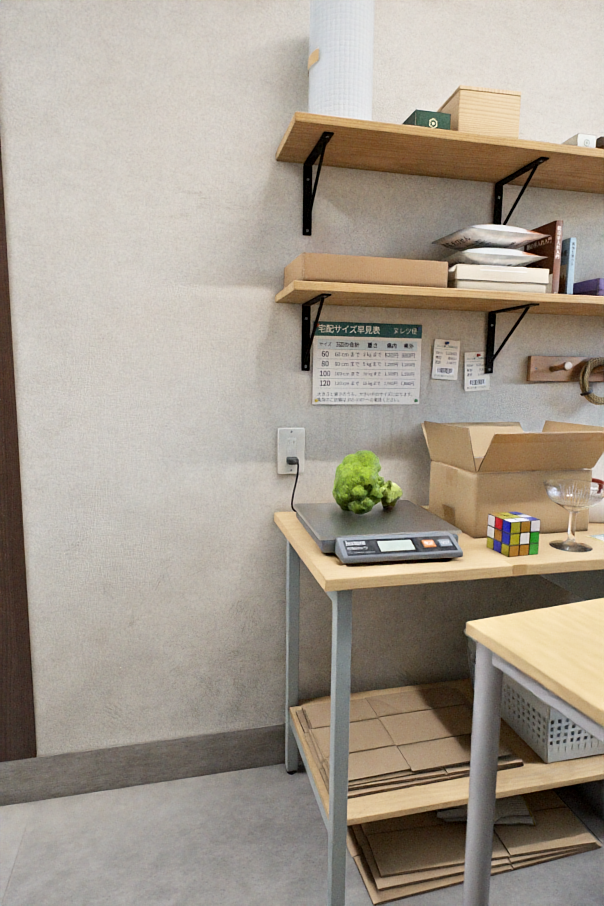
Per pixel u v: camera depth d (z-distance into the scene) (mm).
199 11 1268
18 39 1195
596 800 1398
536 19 1453
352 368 1460
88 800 1424
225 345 1381
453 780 1227
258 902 1153
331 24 1175
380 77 1381
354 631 1567
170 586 1429
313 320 1423
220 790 1463
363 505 1233
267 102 1328
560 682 653
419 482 1552
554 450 1222
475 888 836
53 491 1333
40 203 1246
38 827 1338
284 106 1338
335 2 1167
